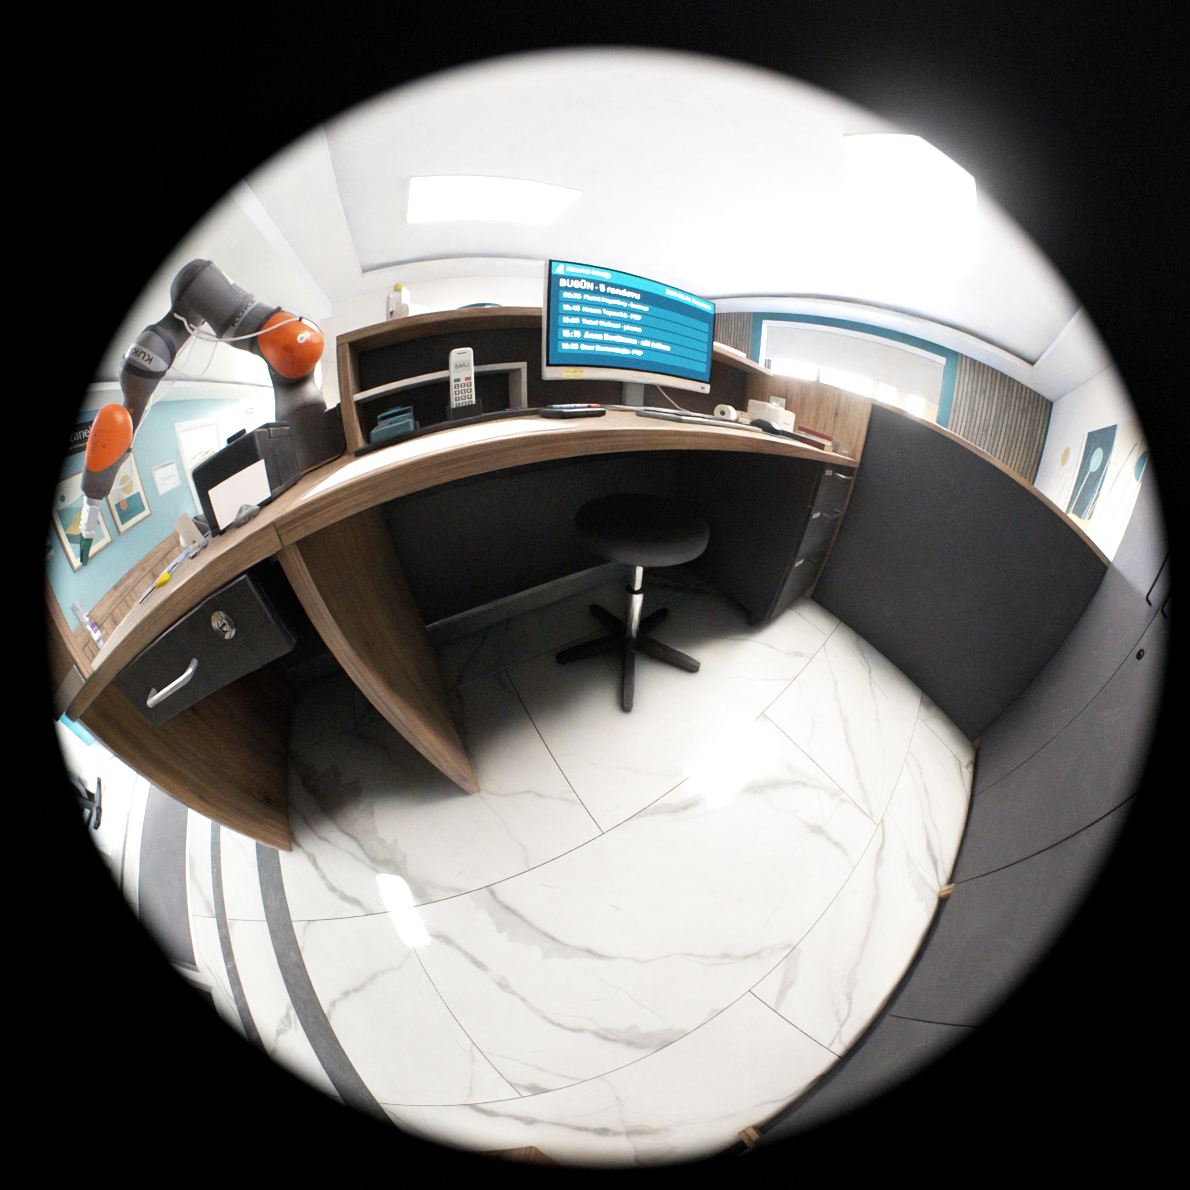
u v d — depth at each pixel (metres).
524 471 0.774
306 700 0.707
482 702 0.837
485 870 0.460
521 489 0.899
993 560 0.405
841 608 1.158
